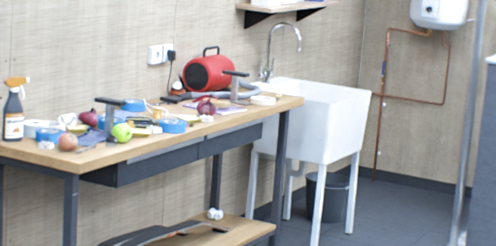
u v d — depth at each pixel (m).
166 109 4.886
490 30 6.968
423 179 7.342
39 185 4.427
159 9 5.037
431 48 7.184
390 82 7.362
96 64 4.656
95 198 4.815
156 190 5.281
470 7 7.011
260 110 5.035
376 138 7.411
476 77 2.861
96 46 4.634
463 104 7.132
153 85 5.101
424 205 6.940
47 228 4.522
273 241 5.578
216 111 4.897
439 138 7.248
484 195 2.873
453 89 7.151
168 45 5.105
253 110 5.018
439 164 7.274
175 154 4.518
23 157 3.932
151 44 5.026
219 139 4.845
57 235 4.596
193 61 5.208
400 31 7.273
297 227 6.271
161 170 4.437
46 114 4.394
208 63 5.189
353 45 7.275
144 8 4.922
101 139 4.189
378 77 7.399
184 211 5.566
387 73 7.363
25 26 4.178
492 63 2.808
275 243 5.580
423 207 6.891
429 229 6.413
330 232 6.220
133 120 4.447
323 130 5.616
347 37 7.157
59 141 3.947
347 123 5.794
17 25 4.133
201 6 5.381
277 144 5.486
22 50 4.187
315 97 6.206
